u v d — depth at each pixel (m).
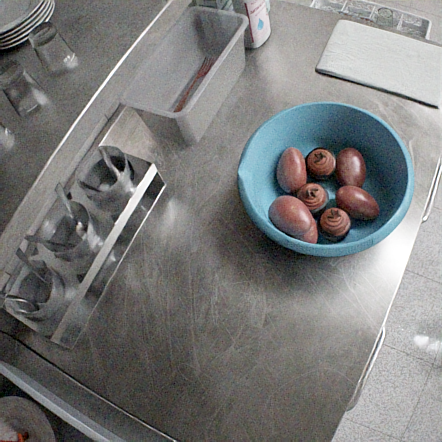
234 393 0.810
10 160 0.494
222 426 0.788
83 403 0.847
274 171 0.949
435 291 1.650
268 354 0.829
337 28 1.115
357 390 0.862
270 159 0.925
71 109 0.506
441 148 0.932
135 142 1.078
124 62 0.530
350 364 0.793
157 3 0.561
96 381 0.862
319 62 1.074
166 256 0.944
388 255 0.861
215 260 0.922
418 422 1.467
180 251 0.943
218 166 1.009
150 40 0.557
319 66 1.067
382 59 1.050
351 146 0.928
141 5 0.566
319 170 0.901
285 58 1.106
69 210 0.892
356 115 0.859
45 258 0.890
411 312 1.638
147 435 0.802
